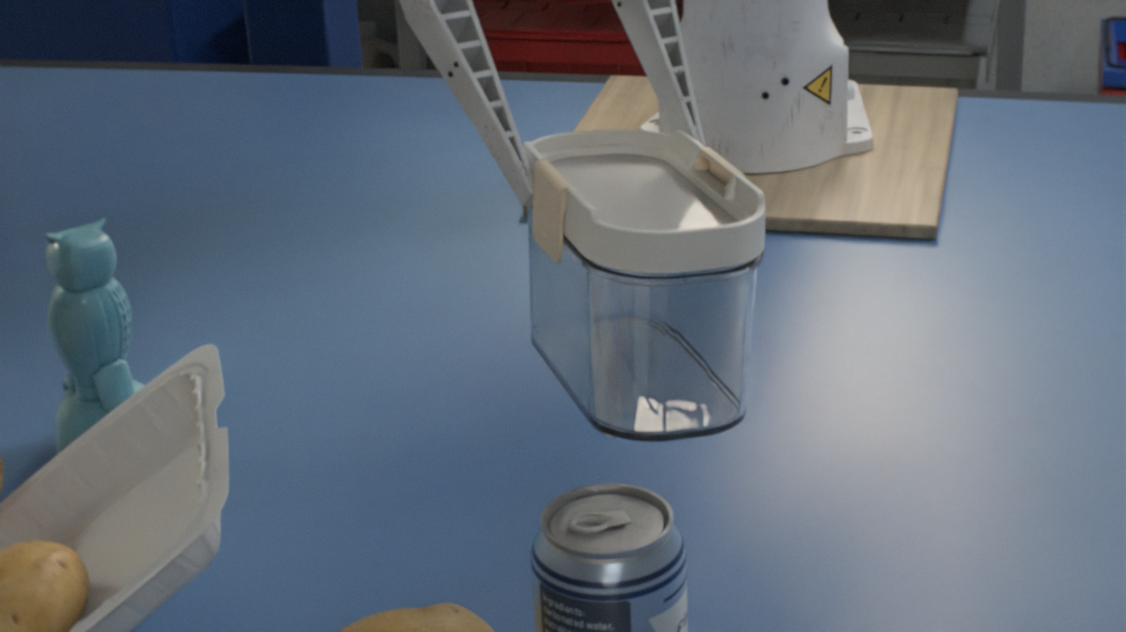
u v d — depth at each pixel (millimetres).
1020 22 3059
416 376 1157
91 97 1700
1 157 1565
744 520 987
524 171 810
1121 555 936
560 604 756
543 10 3507
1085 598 904
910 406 1090
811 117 1407
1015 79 3105
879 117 1509
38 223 1423
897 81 3240
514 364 1166
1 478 1025
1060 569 928
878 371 1132
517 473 1044
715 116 1408
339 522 1005
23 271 1339
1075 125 1505
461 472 1048
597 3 3517
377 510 1015
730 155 1409
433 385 1145
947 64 3194
